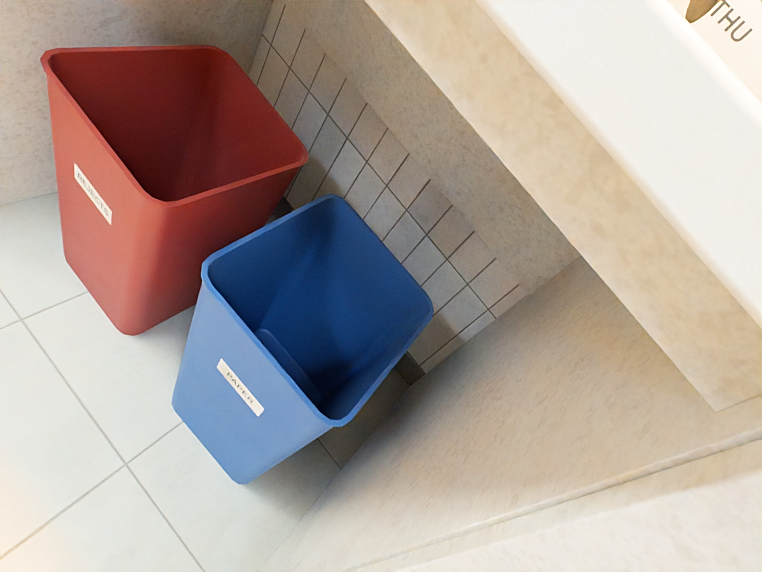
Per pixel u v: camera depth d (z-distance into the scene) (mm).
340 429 986
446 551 308
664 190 134
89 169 618
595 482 237
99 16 704
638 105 130
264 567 747
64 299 810
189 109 842
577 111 140
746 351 191
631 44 125
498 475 334
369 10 809
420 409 787
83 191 661
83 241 746
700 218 132
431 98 807
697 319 197
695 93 122
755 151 119
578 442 283
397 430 798
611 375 321
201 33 873
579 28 131
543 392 397
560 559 243
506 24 141
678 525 196
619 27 125
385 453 720
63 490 673
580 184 203
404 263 1023
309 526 728
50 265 826
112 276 733
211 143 896
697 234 134
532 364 488
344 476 846
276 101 1054
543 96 198
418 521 385
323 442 947
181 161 928
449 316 1008
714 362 200
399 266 759
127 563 671
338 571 446
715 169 125
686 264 192
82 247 760
